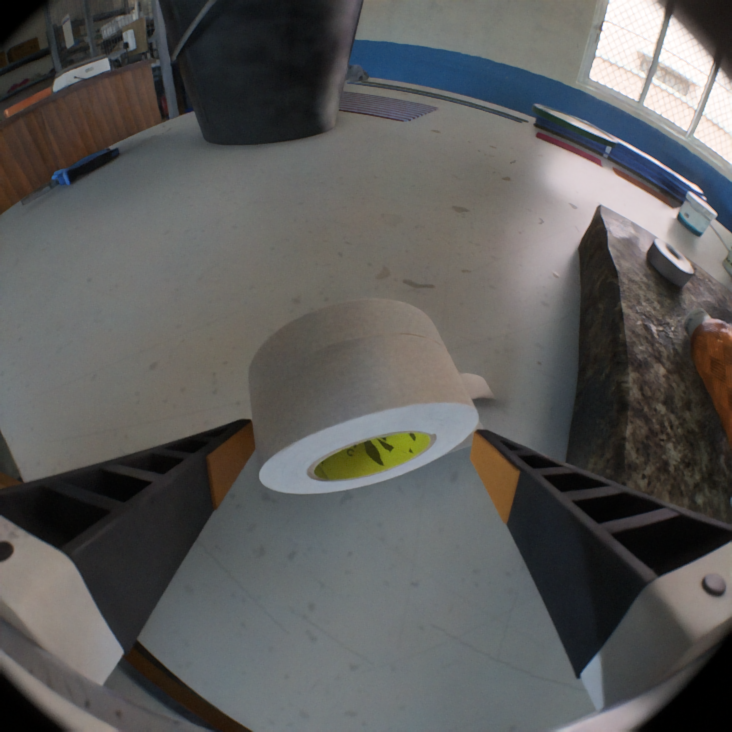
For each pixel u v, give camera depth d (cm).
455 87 195.4
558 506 5.2
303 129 36.4
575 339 18.4
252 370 9.9
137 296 18.9
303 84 30.7
